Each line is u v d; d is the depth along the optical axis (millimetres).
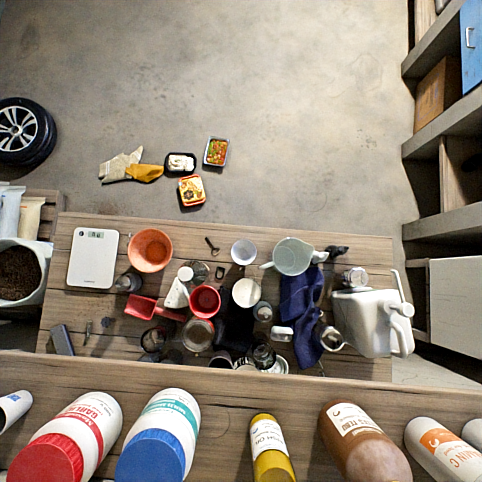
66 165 1768
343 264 922
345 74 1853
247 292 834
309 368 878
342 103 1825
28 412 479
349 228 1711
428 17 1747
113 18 1913
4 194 1378
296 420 477
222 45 1884
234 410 479
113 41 1889
